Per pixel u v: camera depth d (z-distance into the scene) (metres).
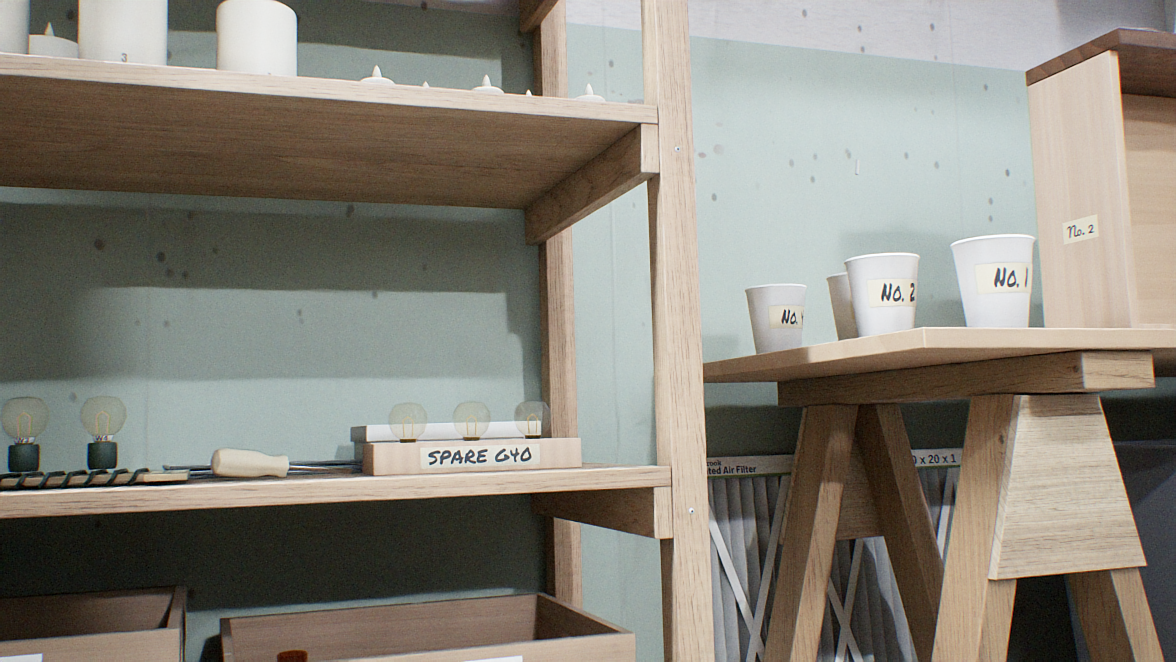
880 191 1.665
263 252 1.344
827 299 1.613
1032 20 1.804
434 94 0.989
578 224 1.490
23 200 1.259
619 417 1.481
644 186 1.530
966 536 1.090
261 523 1.310
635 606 1.460
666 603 1.039
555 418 1.394
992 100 1.758
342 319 1.368
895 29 1.707
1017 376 1.085
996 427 1.092
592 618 1.115
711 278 1.551
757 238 1.583
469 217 1.439
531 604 1.295
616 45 1.539
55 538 1.233
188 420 1.294
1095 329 0.996
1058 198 1.183
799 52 1.642
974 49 1.756
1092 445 1.096
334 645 1.214
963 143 1.729
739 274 1.567
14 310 1.244
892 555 1.451
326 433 1.347
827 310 1.611
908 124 1.696
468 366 1.417
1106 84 1.118
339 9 1.409
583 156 1.179
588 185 1.203
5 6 0.948
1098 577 1.120
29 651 0.858
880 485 1.436
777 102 1.619
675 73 1.074
